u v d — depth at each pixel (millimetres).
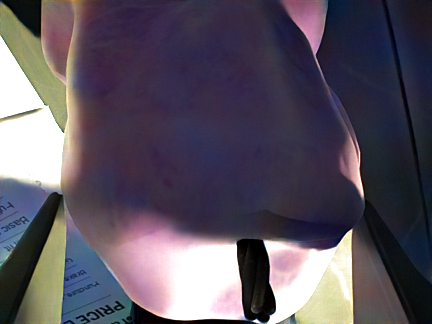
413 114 271
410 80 260
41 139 264
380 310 140
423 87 263
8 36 235
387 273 137
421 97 266
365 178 291
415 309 126
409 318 124
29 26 233
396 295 131
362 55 251
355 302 159
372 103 266
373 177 291
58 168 274
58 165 273
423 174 293
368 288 149
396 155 284
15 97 251
